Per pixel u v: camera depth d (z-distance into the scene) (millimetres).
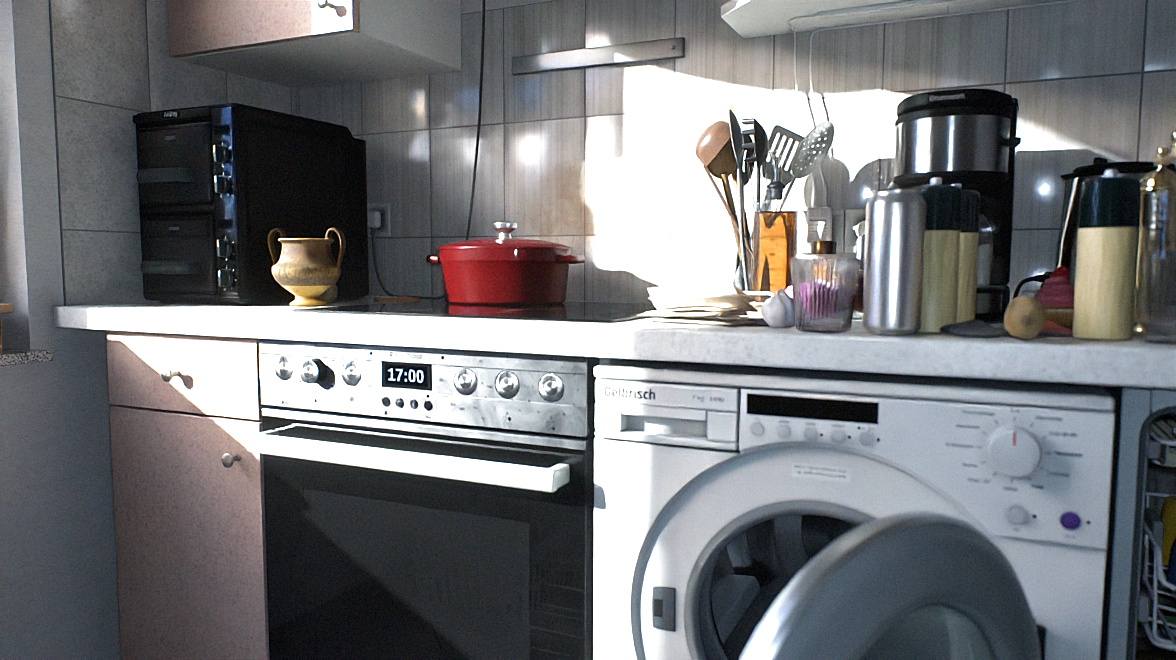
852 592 694
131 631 1573
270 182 1632
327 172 1772
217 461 1440
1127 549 932
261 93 1997
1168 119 1331
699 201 1668
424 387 1240
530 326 1134
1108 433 865
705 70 1643
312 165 1732
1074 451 879
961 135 1153
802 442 1006
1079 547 890
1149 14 1331
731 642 1358
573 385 1135
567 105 1775
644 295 1734
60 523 1604
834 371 1062
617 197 1743
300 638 1388
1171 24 1320
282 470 1376
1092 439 872
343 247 1594
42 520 1573
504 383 1181
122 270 1693
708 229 1665
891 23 1493
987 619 802
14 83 1501
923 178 1184
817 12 1435
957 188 998
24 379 1533
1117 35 1351
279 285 1661
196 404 1451
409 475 1265
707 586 1156
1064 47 1383
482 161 1875
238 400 1407
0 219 1549
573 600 1161
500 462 1194
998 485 913
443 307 1489
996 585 799
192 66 1822
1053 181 1405
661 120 1689
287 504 1377
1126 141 1357
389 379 1266
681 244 1691
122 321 1486
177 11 1744
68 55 1576
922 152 1182
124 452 1542
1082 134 1382
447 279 1637
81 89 1601
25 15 1509
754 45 1599
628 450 1105
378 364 1274
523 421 1173
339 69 1872
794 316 1073
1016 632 820
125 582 1569
